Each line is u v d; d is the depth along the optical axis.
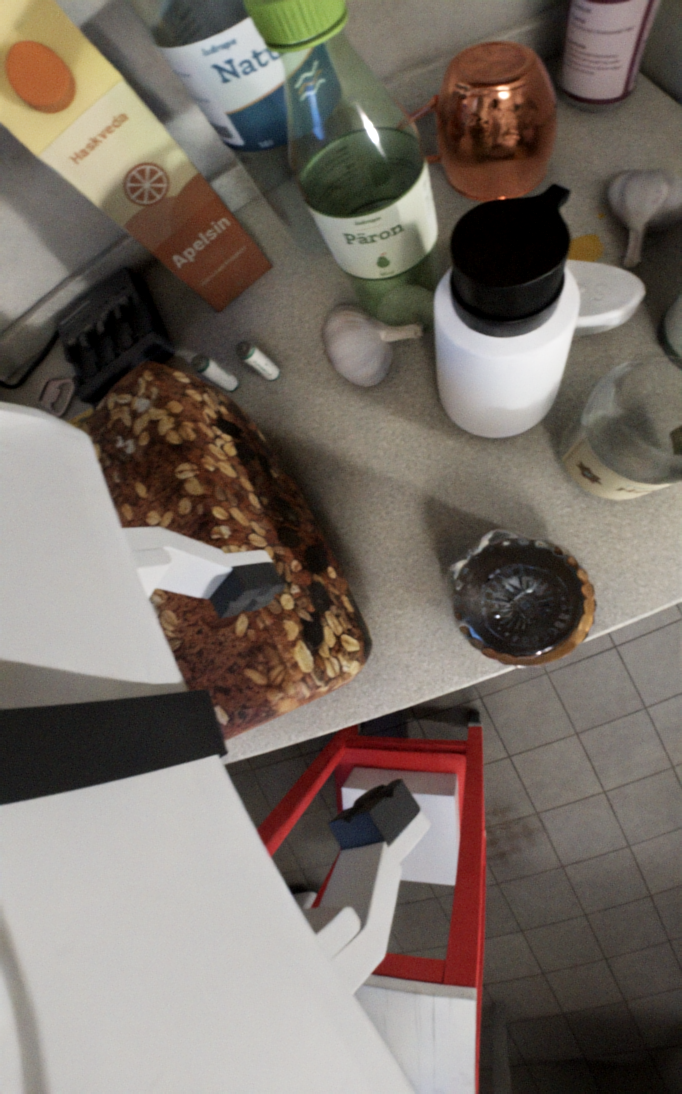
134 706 0.066
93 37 0.198
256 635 0.182
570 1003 0.960
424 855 0.822
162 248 0.275
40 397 0.414
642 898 0.953
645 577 0.258
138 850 0.054
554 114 0.233
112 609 0.078
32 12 0.145
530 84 0.208
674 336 0.244
